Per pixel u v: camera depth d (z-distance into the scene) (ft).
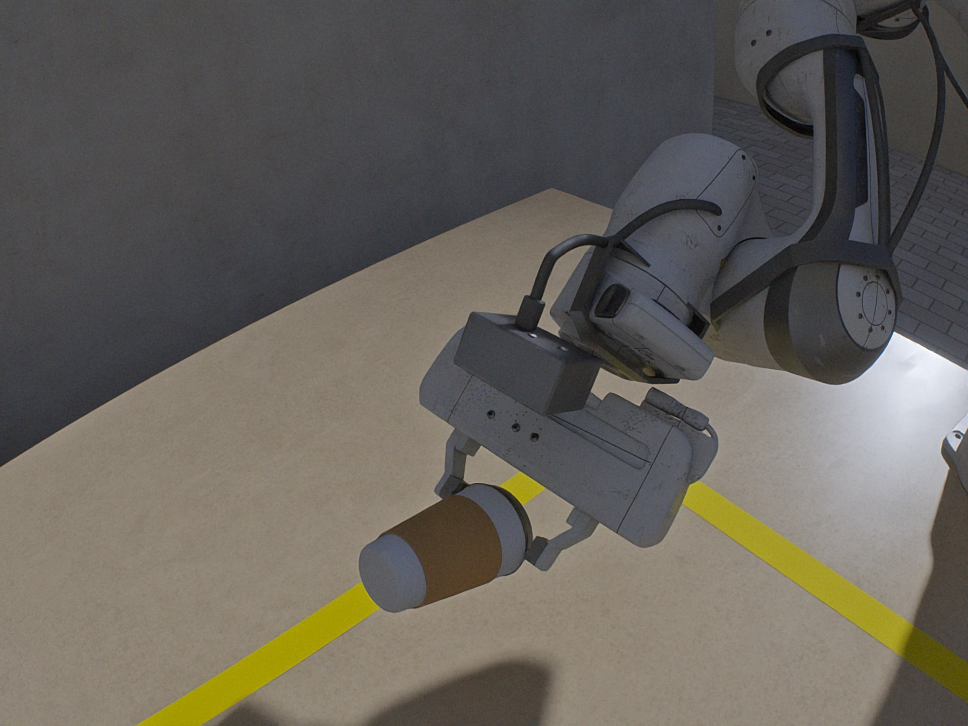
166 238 3.174
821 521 1.718
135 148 2.806
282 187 3.539
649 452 1.199
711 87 5.921
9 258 2.544
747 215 1.365
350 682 1.477
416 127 3.966
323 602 1.680
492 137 4.426
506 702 1.412
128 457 2.221
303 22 3.090
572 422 1.294
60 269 2.791
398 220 4.235
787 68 1.275
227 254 3.492
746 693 1.343
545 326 2.643
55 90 2.337
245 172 3.329
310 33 3.155
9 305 2.643
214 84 2.938
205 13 2.688
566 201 3.647
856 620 1.438
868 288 1.062
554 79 4.535
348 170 3.790
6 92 2.147
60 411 3.107
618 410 1.251
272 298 3.847
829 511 1.742
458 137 4.230
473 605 1.646
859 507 1.733
